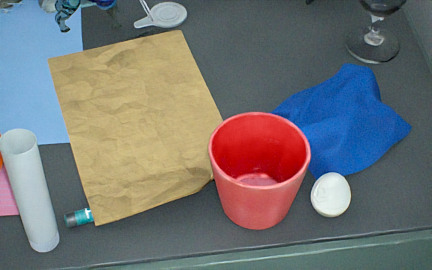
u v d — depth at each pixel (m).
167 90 1.057
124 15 1.158
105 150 0.990
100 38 1.126
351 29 1.136
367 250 0.916
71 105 1.038
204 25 1.143
